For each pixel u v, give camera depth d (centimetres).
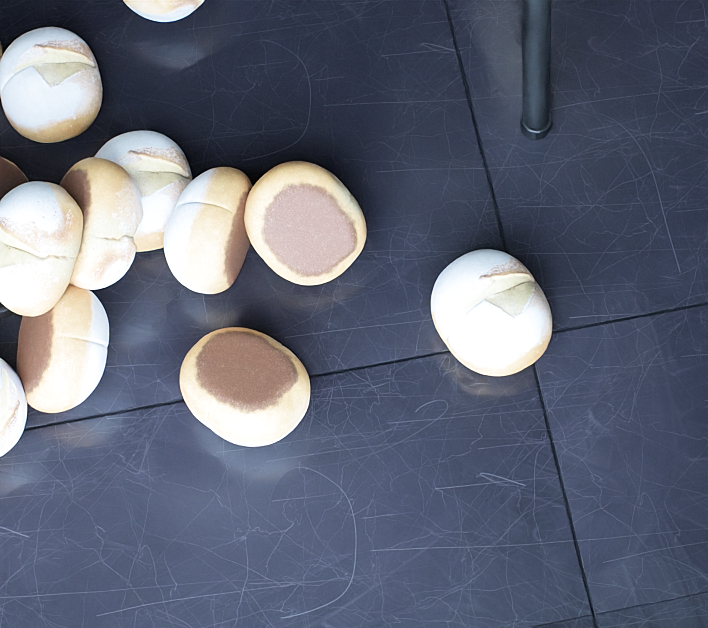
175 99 129.1
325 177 117.3
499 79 128.8
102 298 122.7
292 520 115.5
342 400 118.8
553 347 119.9
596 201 124.3
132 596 113.8
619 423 117.5
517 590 113.0
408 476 116.5
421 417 118.1
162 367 120.3
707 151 125.7
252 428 112.1
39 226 109.8
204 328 121.4
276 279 122.8
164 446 117.9
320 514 115.6
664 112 127.1
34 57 124.4
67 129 125.0
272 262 118.6
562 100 127.8
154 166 121.0
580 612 112.2
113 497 116.6
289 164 117.4
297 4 132.2
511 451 116.9
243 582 113.9
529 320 115.2
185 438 118.1
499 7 131.4
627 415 117.7
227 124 128.1
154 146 121.5
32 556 115.1
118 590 113.9
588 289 121.5
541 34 114.7
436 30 130.7
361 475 116.6
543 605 112.5
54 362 113.1
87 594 113.9
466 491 115.9
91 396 119.6
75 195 114.8
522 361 116.2
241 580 113.9
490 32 130.5
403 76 129.2
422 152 126.5
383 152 126.6
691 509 114.8
